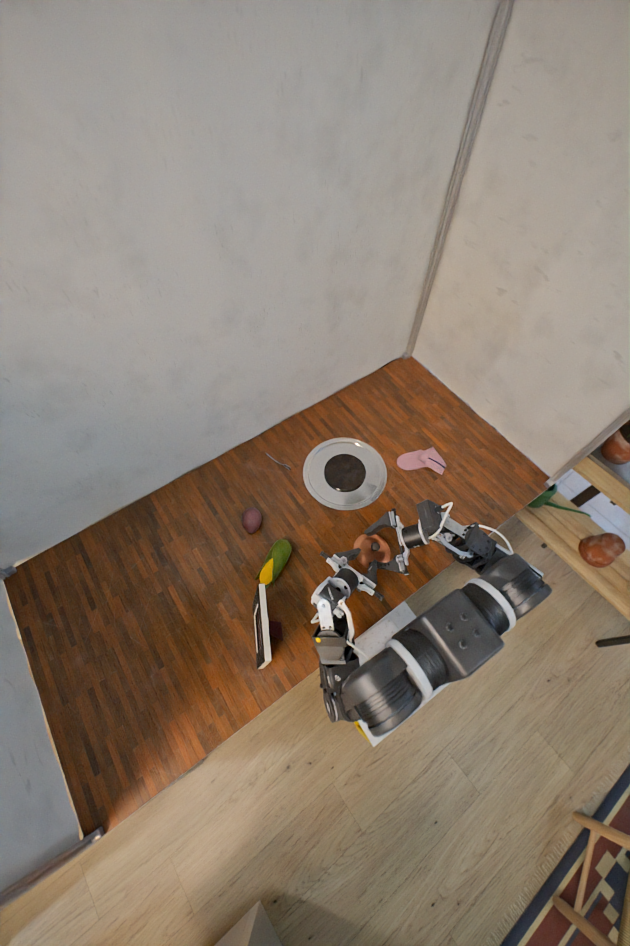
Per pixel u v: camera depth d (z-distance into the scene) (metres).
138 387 0.900
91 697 0.939
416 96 0.776
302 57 0.617
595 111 0.715
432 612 0.612
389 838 1.418
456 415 1.366
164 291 0.767
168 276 0.750
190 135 0.606
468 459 1.278
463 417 1.362
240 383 1.083
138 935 1.295
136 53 0.509
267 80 0.615
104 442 0.958
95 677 0.960
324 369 1.270
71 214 0.593
